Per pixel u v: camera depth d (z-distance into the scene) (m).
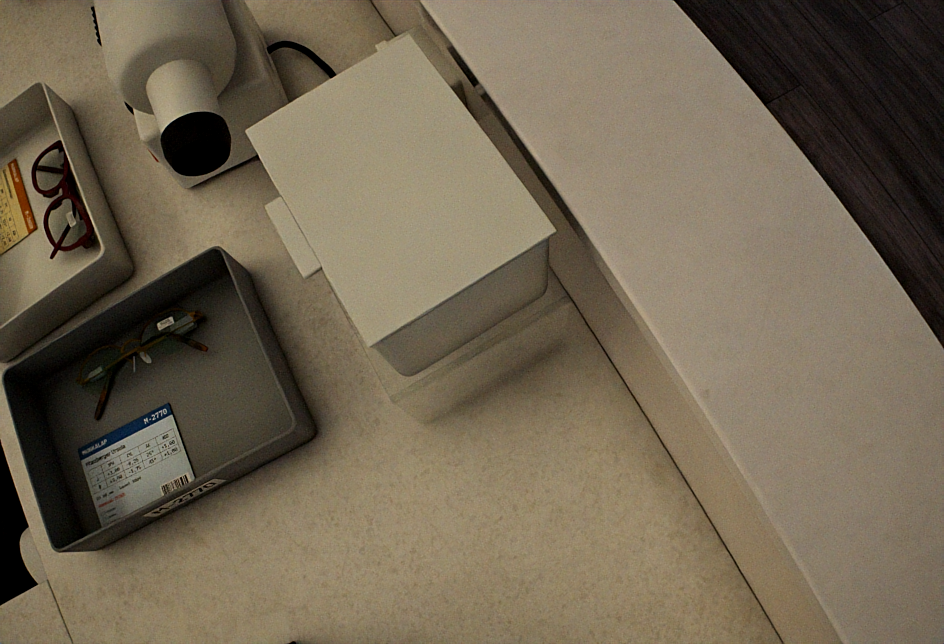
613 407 0.545
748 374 0.330
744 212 0.352
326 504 0.549
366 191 0.368
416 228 0.359
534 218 0.353
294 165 0.377
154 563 0.550
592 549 0.518
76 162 0.614
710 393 0.330
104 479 0.570
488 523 0.532
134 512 0.508
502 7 0.403
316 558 0.538
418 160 0.369
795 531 0.308
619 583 0.509
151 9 0.473
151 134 0.561
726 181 0.358
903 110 1.536
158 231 0.633
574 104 0.379
